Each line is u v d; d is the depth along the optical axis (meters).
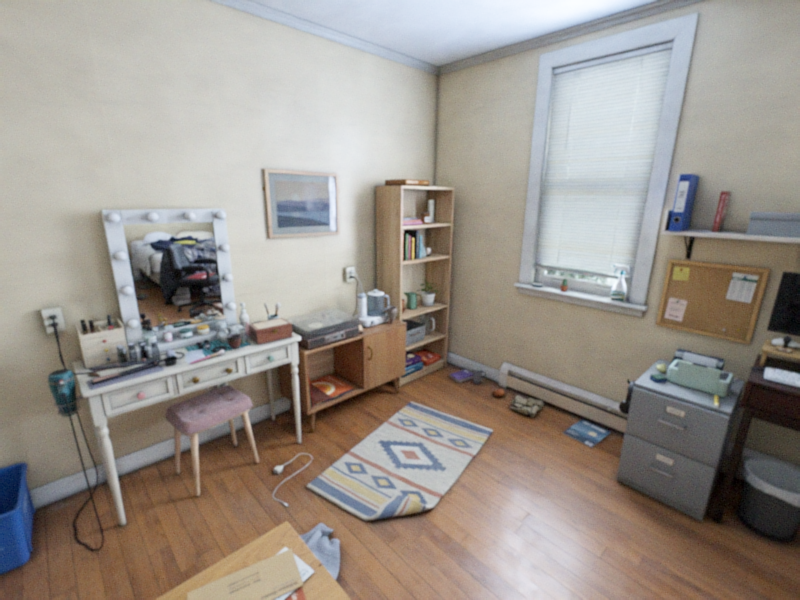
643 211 2.412
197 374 1.987
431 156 3.458
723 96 2.034
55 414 1.981
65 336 1.945
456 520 1.949
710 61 2.047
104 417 1.739
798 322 1.828
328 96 2.663
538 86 2.701
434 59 3.070
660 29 2.160
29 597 1.555
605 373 2.734
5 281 1.758
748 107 1.973
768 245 2.010
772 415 1.710
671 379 2.071
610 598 1.577
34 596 1.559
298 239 2.724
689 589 1.617
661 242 2.351
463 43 2.745
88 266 1.952
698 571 1.696
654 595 1.591
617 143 2.449
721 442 1.827
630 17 2.256
